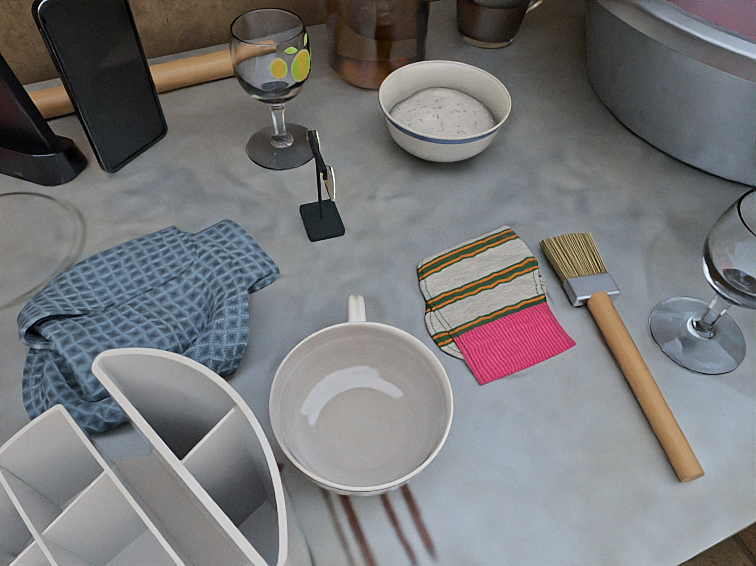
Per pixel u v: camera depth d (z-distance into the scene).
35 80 0.576
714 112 0.440
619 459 0.340
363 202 0.471
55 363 0.349
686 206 0.474
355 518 0.317
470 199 0.475
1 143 0.464
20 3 0.521
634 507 0.323
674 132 0.483
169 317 0.374
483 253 0.425
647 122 0.501
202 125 0.529
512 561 0.305
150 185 0.479
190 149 0.508
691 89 0.439
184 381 0.246
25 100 0.428
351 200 0.472
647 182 0.492
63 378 0.347
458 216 0.463
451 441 0.346
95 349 0.338
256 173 0.490
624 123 0.531
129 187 0.477
